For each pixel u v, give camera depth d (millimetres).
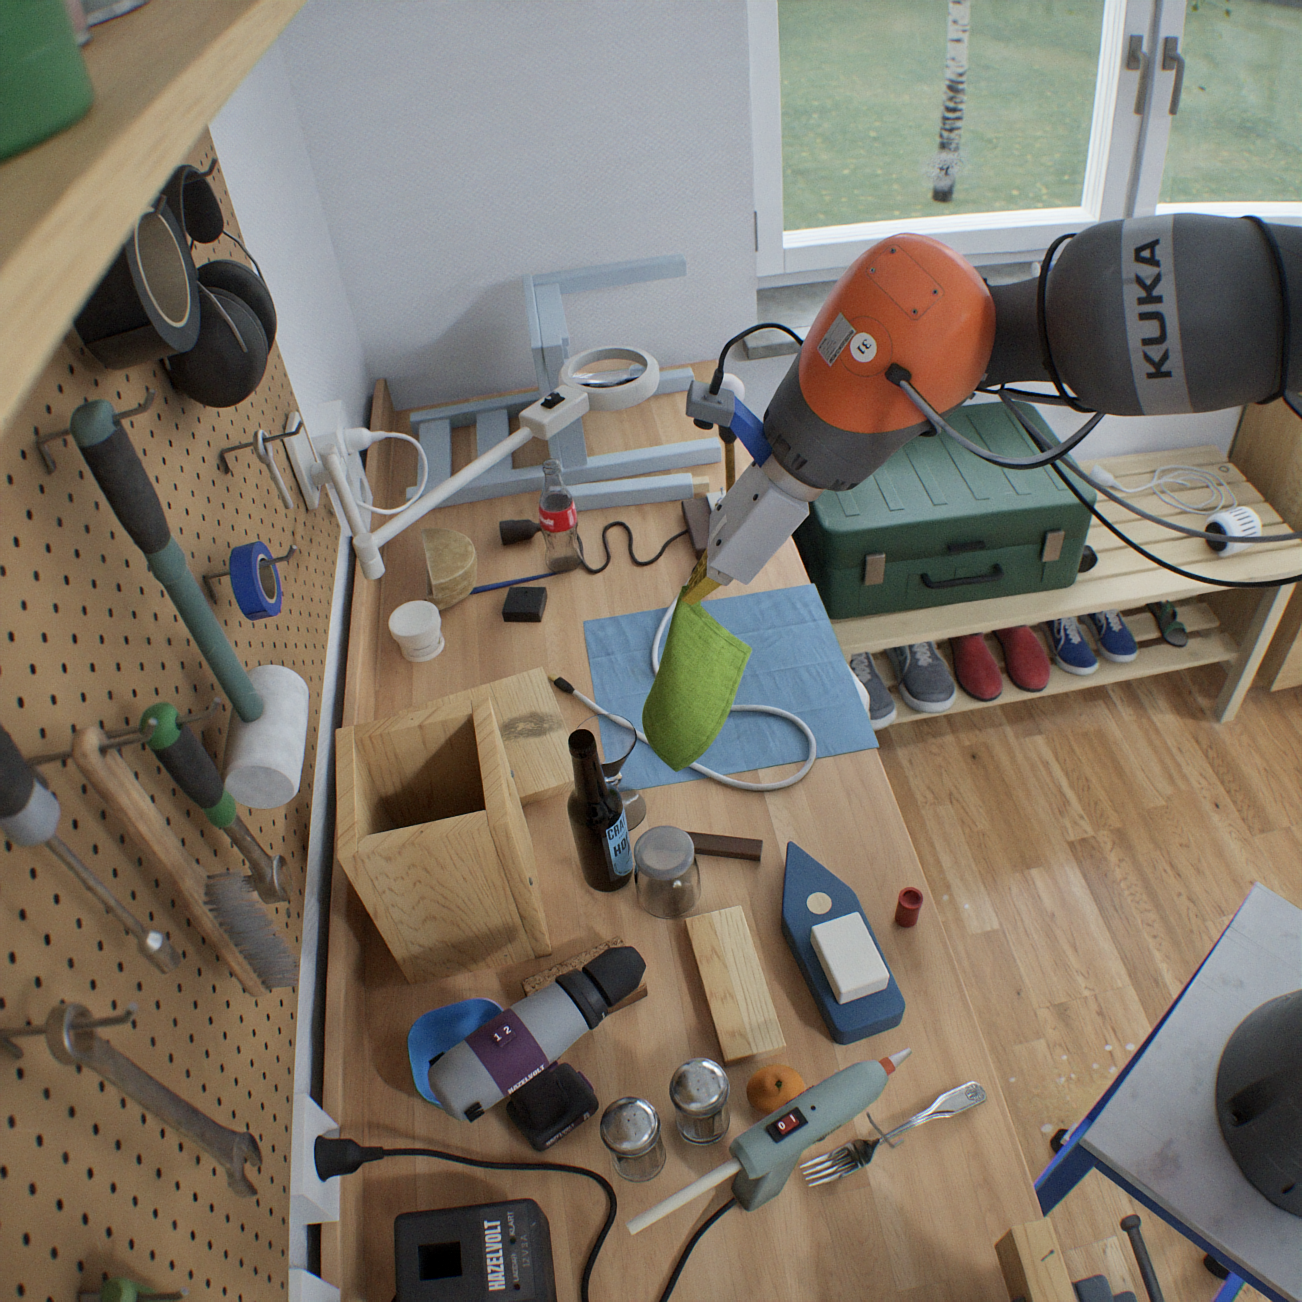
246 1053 701
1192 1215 761
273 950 621
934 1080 889
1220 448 2177
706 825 1119
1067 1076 1695
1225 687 2164
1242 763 2121
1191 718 2228
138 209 221
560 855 1110
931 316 660
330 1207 769
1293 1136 728
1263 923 947
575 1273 800
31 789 399
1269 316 548
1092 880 1971
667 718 1000
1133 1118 833
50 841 420
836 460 756
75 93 230
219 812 625
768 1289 776
